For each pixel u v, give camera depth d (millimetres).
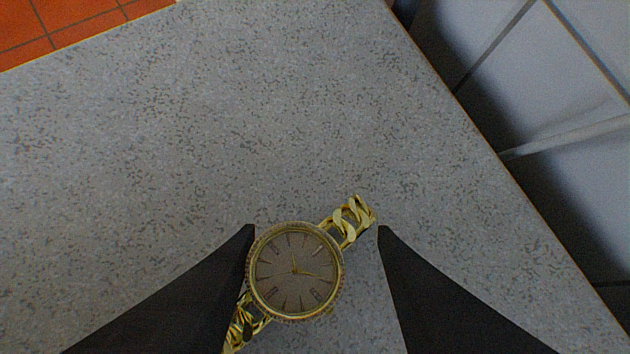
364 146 221
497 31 234
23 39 1124
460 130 231
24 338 178
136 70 219
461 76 278
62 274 187
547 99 227
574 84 208
